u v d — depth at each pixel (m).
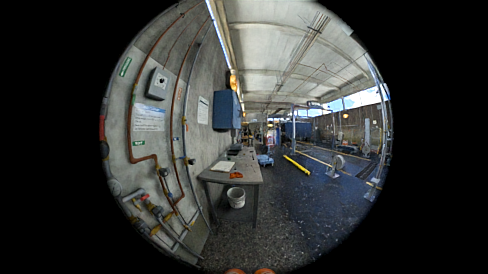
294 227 0.546
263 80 5.593
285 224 0.638
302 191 1.261
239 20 1.268
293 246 0.277
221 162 1.031
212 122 1.107
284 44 2.221
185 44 0.351
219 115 1.101
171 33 0.178
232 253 0.281
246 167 0.898
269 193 1.415
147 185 0.182
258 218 0.828
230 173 0.696
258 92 7.361
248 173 0.755
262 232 0.576
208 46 0.692
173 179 0.374
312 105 3.843
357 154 1.848
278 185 1.654
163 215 0.185
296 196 1.168
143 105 0.204
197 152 0.733
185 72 0.478
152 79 0.197
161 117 0.331
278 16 0.969
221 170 0.790
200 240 0.328
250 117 8.309
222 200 1.000
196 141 0.730
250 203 0.958
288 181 1.748
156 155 0.262
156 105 0.286
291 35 1.657
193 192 0.499
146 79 0.182
